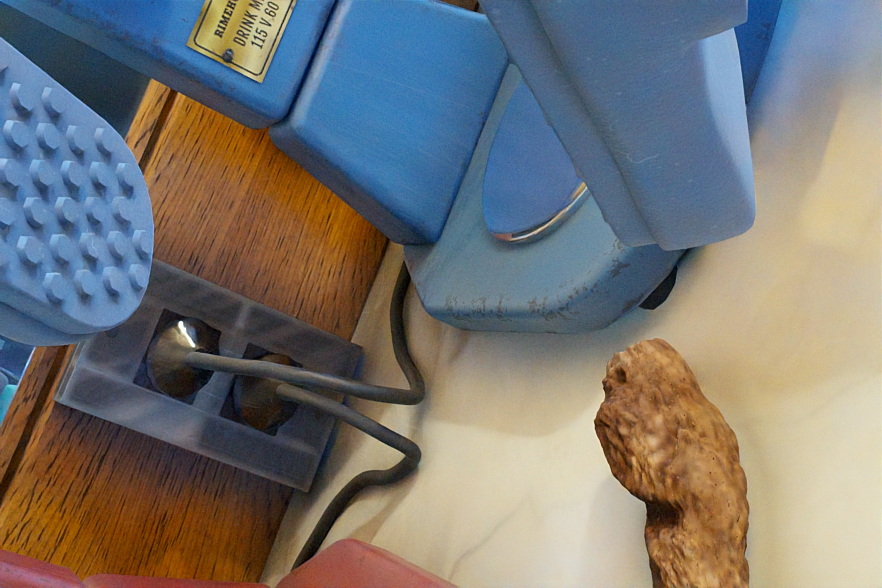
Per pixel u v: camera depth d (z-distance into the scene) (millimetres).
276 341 524
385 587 373
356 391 422
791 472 271
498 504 385
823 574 250
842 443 261
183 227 540
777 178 322
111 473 523
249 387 495
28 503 508
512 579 358
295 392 460
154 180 534
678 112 79
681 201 90
